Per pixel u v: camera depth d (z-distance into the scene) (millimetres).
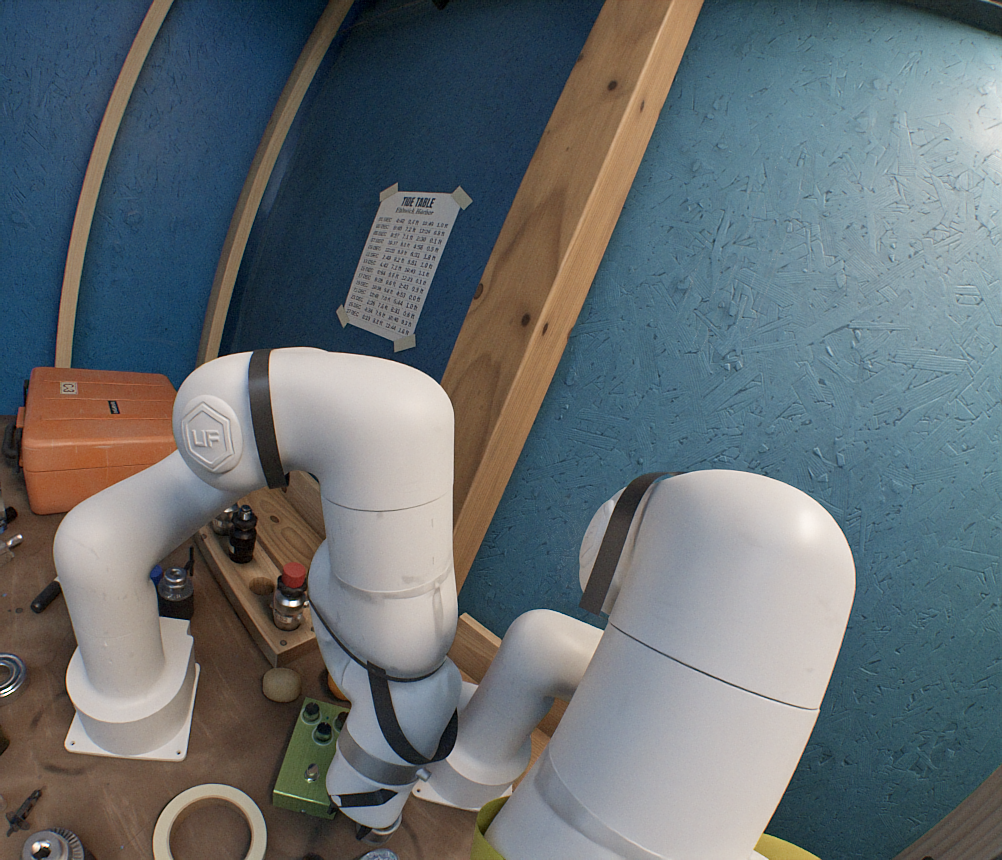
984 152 196
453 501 404
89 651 197
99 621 194
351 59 729
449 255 571
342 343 705
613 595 172
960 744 221
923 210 251
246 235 841
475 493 403
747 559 86
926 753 243
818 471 338
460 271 561
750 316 369
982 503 238
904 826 237
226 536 545
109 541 194
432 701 237
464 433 394
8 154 342
